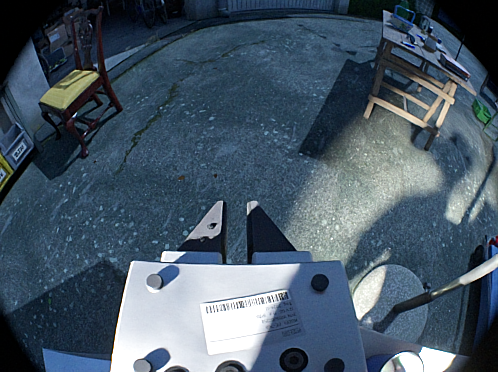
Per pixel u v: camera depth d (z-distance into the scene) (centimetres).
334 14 374.9
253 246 11.3
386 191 136.3
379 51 210.8
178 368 5.4
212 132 157.4
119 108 168.7
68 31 281.2
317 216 126.4
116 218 122.5
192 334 6.3
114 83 200.1
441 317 92.4
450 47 488.1
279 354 5.9
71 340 83.6
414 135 168.4
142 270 7.7
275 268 8.1
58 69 251.6
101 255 110.6
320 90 190.0
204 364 5.6
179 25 292.9
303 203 130.3
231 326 6.5
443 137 173.0
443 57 100.1
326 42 260.6
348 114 174.2
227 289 7.5
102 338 87.7
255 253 10.6
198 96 179.9
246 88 186.5
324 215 126.7
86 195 129.8
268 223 12.5
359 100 186.9
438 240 118.1
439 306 96.1
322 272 8.0
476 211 129.9
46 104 119.5
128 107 175.1
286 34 266.3
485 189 142.8
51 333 82.7
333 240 119.2
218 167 141.8
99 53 119.7
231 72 201.3
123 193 131.2
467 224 123.8
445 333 86.6
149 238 117.4
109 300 98.6
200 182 136.0
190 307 6.9
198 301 7.1
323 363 5.6
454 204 132.7
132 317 6.4
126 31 305.1
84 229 117.8
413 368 22.4
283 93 184.0
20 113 113.4
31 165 144.3
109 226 119.7
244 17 310.6
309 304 7.1
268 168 142.2
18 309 84.3
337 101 182.8
